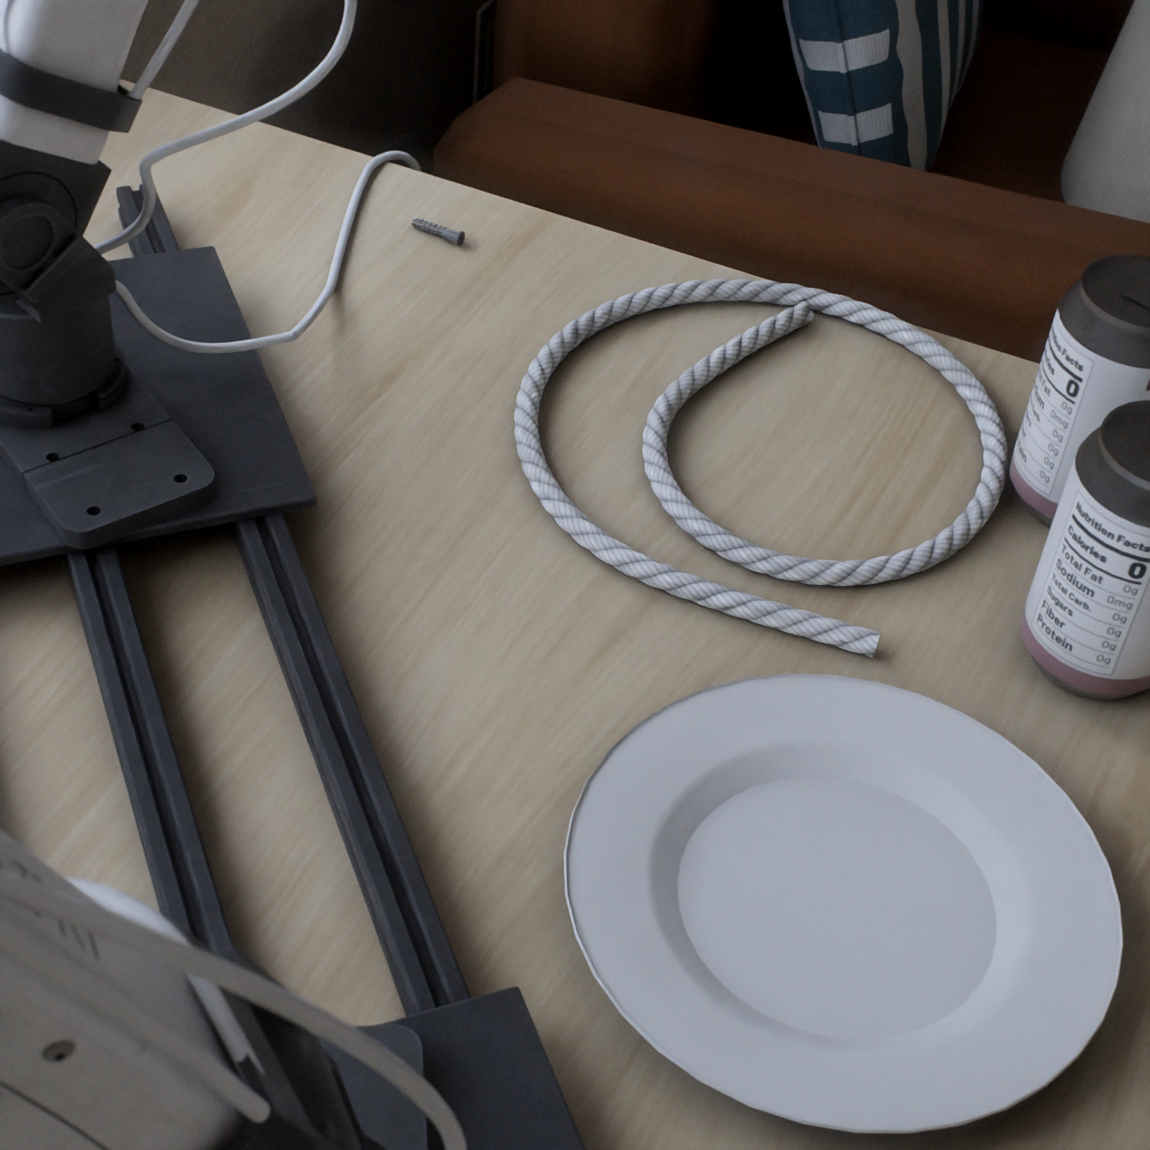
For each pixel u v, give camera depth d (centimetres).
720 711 78.2
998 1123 67.4
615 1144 65.7
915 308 135.0
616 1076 67.6
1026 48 188.2
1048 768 79.5
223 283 94.5
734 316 100.3
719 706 78.3
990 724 81.0
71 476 82.2
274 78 151.5
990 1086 66.6
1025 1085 66.6
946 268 134.3
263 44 148.0
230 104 146.2
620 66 145.7
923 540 89.0
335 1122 47.9
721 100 172.6
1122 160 157.6
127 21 75.9
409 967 67.7
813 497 90.6
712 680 81.6
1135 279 84.7
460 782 76.5
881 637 84.2
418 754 77.4
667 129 139.7
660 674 81.6
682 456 91.9
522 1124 63.0
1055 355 85.0
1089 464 76.3
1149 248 133.5
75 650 80.0
